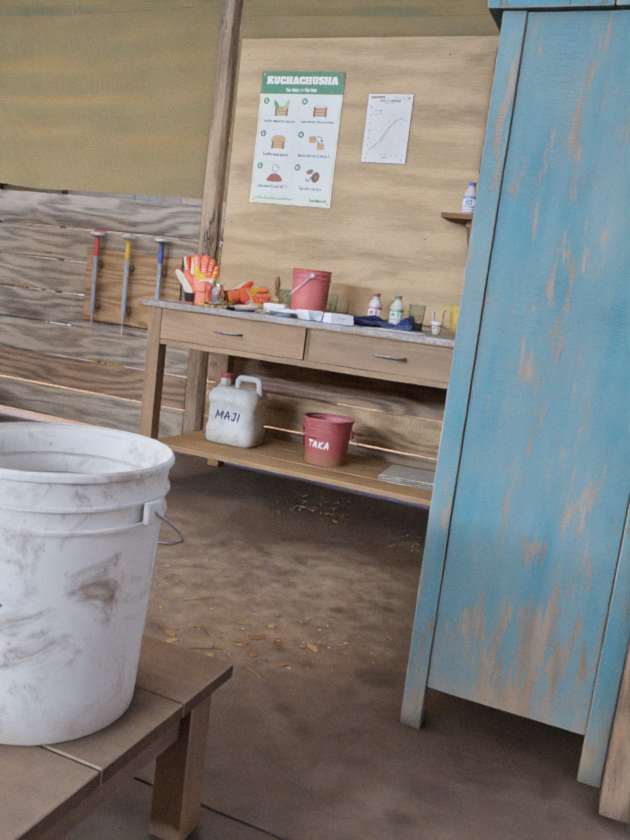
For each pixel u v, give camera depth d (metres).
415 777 1.534
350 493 3.684
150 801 1.373
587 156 1.466
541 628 1.589
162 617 2.114
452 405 1.607
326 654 2.012
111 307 4.182
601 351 1.491
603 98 1.446
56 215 4.280
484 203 1.542
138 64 3.996
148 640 1.328
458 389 1.599
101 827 1.295
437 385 2.807
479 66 3.322
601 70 1.442
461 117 3.373
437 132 3.419
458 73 3.359
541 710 1.606
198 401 4.024
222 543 2.768
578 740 1.741
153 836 1.288
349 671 1.935
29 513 0.928
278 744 1.590
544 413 1.543
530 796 1.517
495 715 1.807
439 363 2.791
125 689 1.083
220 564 2.561
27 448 1.189
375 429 3.687
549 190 1.498
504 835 1.394
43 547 0.940
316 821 1.372
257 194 3.779
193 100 3.896
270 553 2.723
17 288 4.439
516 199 1.523
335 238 3.651
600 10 1.434
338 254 3.653
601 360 1.492
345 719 1.714
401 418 3.632
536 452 1.557
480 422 1.594
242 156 3.794
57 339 4.364
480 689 1.652
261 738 1.604
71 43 4.145
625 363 1.476
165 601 2.220
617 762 1.463
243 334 3.085
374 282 3.599
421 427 3.599
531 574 1.586
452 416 1.609
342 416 3.429
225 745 1.565
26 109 4.296
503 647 1.624
